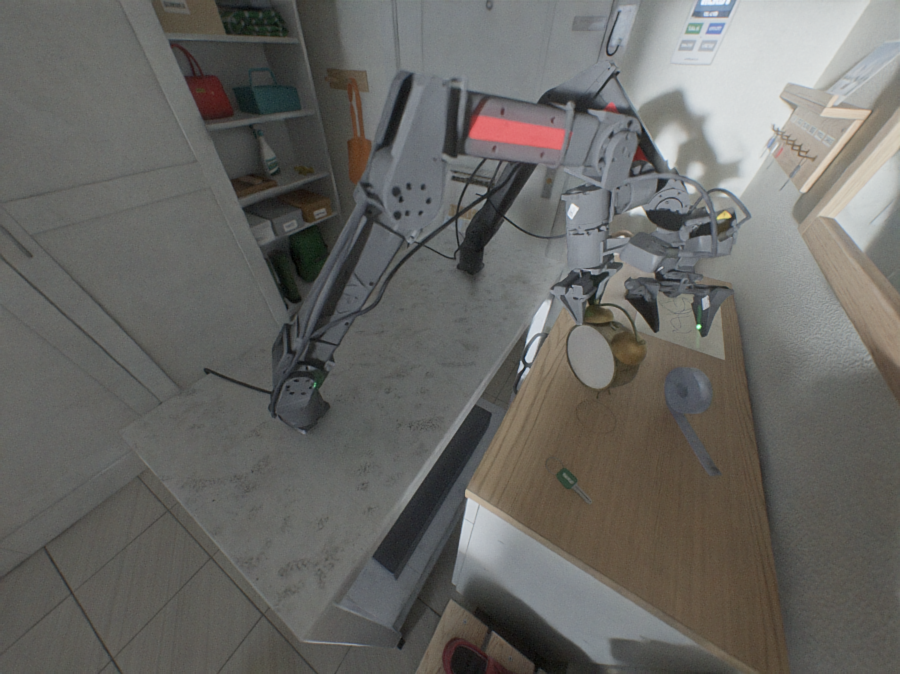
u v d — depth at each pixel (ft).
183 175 3.514
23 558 3.567
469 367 1.786
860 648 0.872
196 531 3.868
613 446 1.505
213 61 4.931
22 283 2.819
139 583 3.487
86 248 3.097
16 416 3.116
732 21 2.864
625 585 1.112
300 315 1.205
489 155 0.979
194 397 1.594
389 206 0.902
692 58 3.067
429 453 1.402
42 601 3.357
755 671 0.966
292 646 3.153
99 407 3.670
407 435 1.465
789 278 1.944
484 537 1.750
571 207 1.347
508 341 1.952
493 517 1.483
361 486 1.291
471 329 2.028
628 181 1.202
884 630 0.840
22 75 2.449
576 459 1.452
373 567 3.060
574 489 1.343
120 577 3.522
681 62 3.122
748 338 2.110
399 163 0.837
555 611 1.889
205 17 4.004
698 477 1.403
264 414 1.530
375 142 0.997
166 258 3.687
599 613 1.504
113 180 3.064
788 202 2.372
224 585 3.490
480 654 1.963
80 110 2.752
